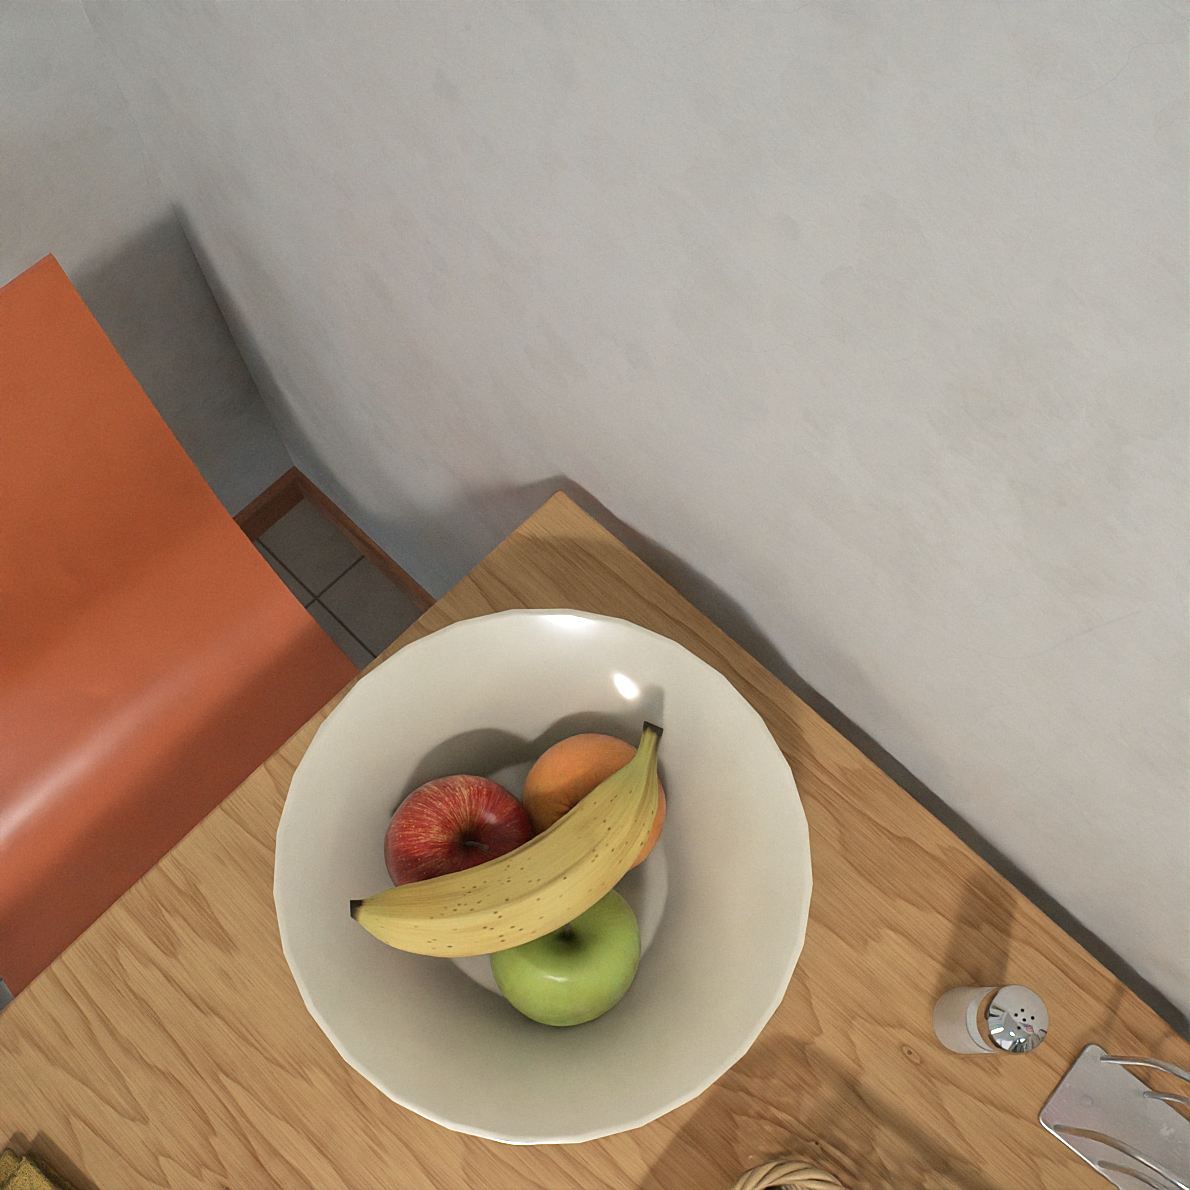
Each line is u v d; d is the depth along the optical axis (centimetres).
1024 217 29.3
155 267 100.2
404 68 48.3
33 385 70.4
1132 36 22.8
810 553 53.8
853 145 32.2
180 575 91.9
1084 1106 54.0
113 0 69.0
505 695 57.5
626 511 68.0
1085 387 32.2
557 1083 49.4
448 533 107.1
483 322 63.2
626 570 65.6
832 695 64.6
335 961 50.4
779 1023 56.0
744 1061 55.2
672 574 70.0
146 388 111.1
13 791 88.2
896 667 55.7
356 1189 52.4
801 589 57.5
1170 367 29.1
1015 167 28.2
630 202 43.3
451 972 55.2
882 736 63.4
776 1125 54.0
